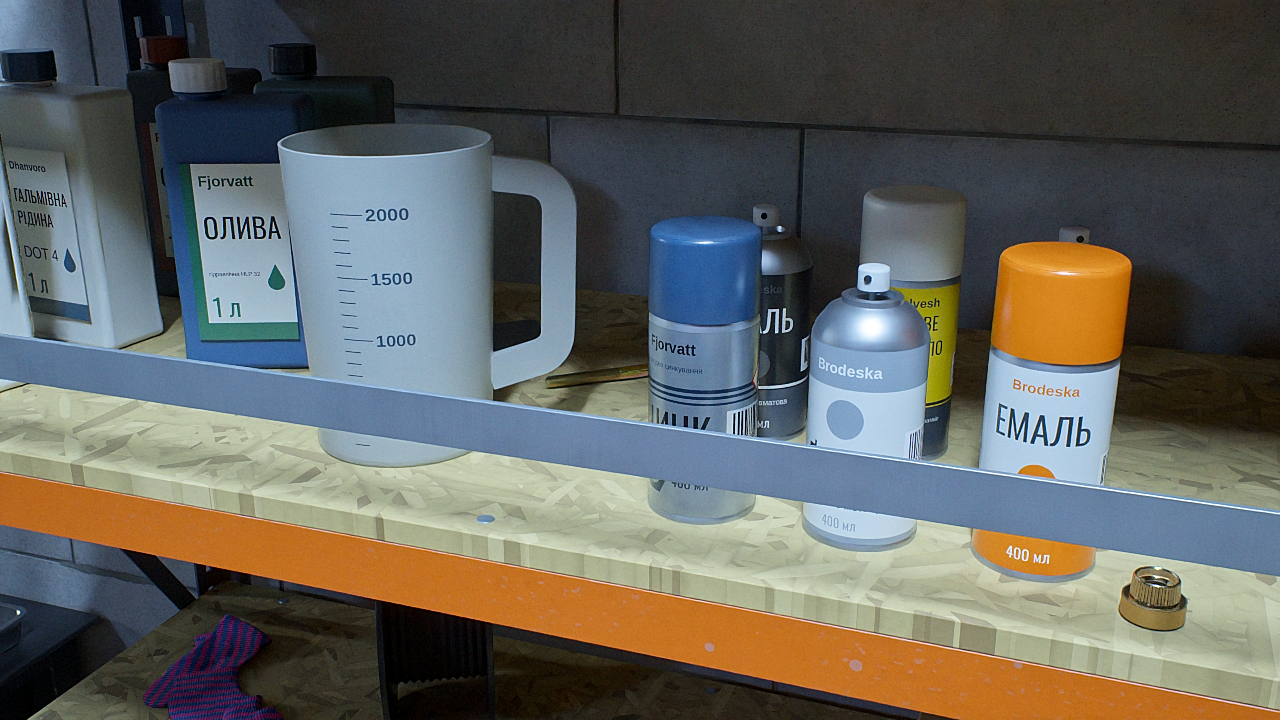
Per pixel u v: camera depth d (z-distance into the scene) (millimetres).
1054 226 1053
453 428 692
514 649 1343
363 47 1234
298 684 1284
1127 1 983
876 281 670
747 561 686
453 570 732
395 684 1230
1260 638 613
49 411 904
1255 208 995
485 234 795
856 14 1058
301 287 792
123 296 1026
